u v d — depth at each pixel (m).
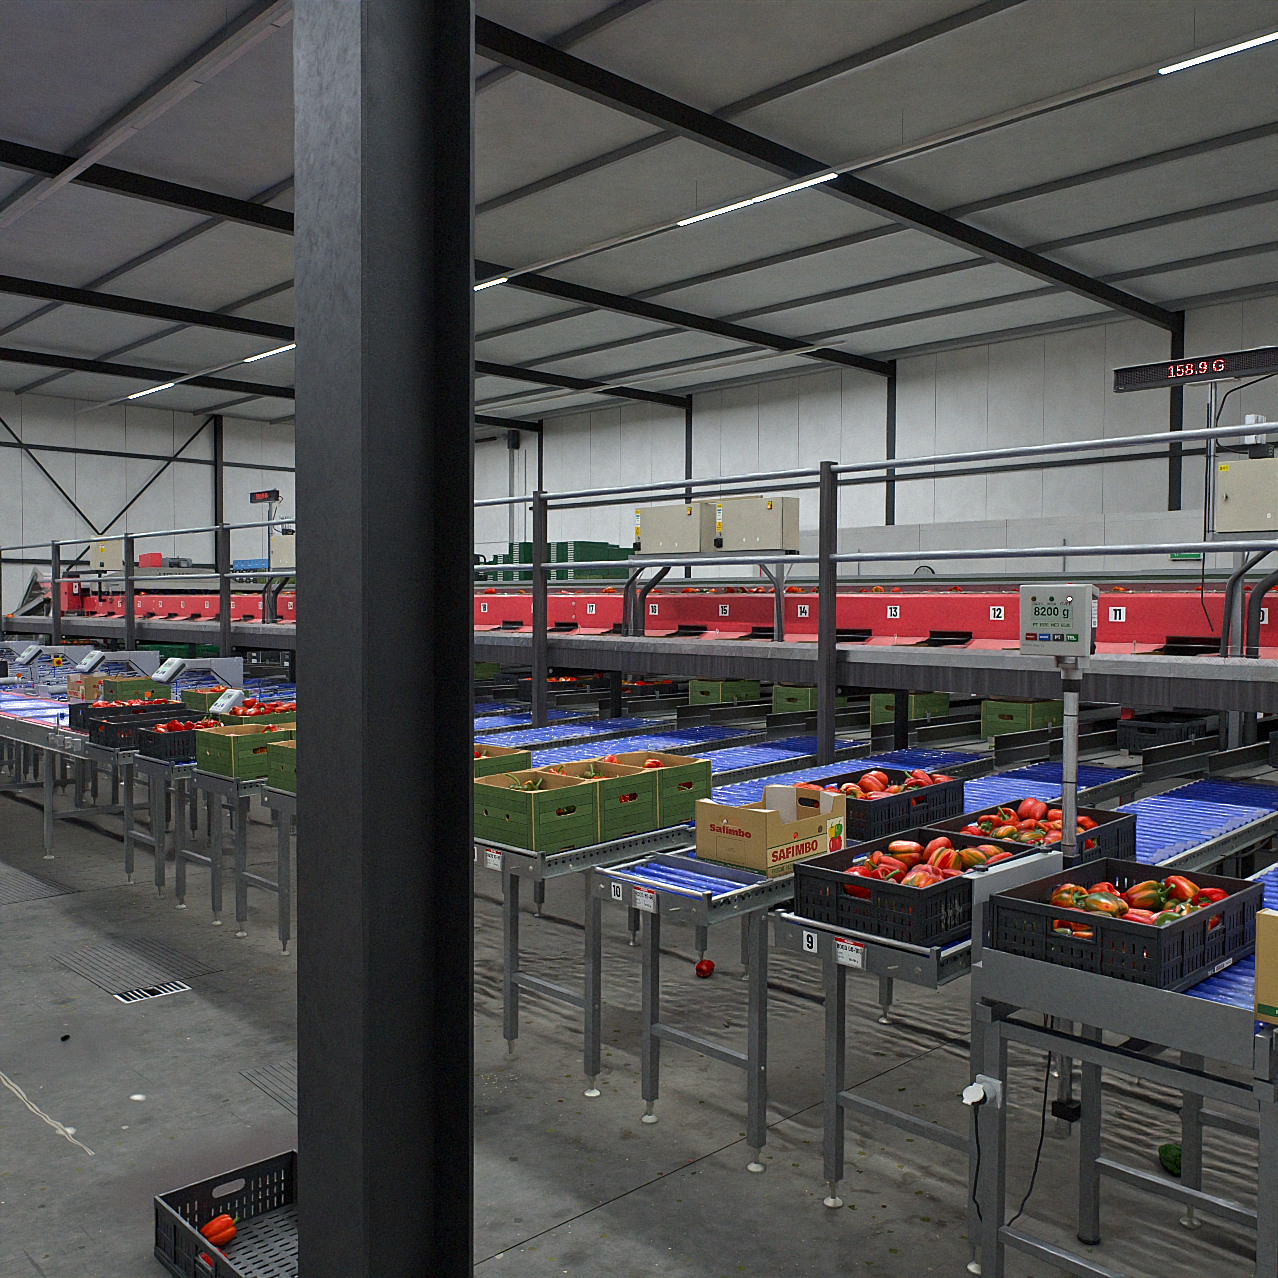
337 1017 2.504
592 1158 3.663
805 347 18.267
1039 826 3.593
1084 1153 3.193
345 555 2.447
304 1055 2.611
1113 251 14.313
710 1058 4.474
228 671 8.471
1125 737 6.163
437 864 2.695
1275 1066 2.342
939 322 17.955
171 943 5.937
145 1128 3.854
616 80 9.376
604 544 18.197
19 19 8.743
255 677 11.973
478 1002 5.086
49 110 10.364
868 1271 3.050
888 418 20.771
